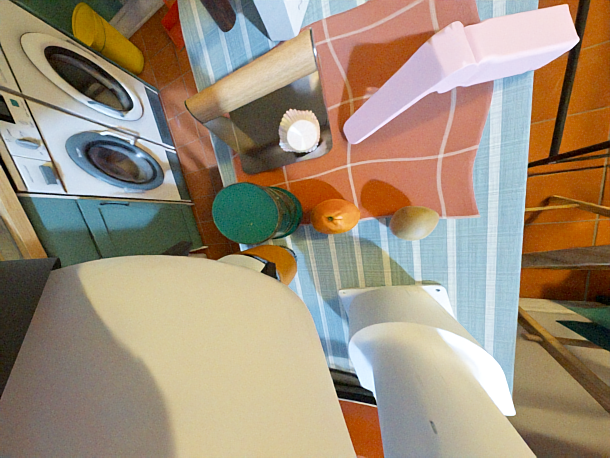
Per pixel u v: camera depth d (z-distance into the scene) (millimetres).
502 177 151
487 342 188
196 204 1474
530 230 761
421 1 141
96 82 1066
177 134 1355
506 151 146
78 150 843
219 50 214
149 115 1222
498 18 103
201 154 1319
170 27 1134
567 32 108
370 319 163
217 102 154
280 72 130
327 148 192
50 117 799
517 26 105
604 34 576
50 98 806
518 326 673
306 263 246
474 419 87
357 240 211
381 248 203
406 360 125
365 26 158
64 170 819
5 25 718
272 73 131
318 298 254
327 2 164
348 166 193
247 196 174
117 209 975
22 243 684
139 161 1164
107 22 1092
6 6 726
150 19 1184
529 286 811
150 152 1197
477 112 146
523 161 144
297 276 258
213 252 1550
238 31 200
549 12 107
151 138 1215
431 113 157
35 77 773
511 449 78
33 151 741
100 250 884
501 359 187
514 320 175
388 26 152
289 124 158
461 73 108
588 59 599
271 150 217
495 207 158
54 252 759
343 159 193
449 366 118
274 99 200
